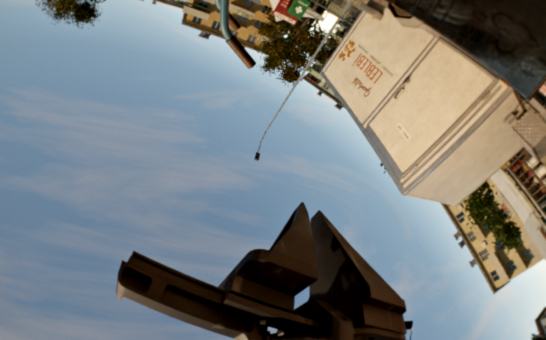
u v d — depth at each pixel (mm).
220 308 101
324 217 171
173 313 91
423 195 2739
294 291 107
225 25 712
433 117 2371
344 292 123
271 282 104
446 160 2290
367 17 3404
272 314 94
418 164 2482
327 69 4073
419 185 2527
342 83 3709
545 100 2500
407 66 2738
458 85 2152
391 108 2857
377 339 104
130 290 85
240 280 103
